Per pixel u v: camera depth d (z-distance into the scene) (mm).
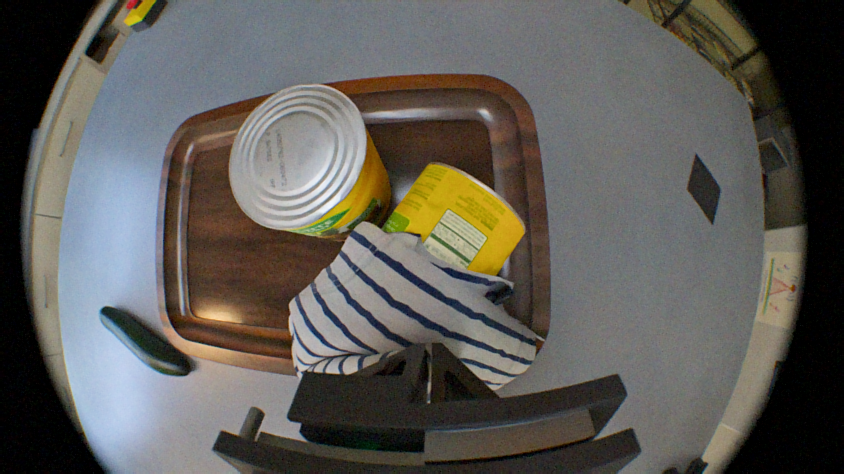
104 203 267
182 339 205
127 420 233
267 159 133
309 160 131
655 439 209
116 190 267
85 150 283
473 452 51
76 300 256
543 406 56
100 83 438
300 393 67
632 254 235
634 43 258
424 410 61
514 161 220
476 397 87
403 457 56
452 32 263
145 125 273
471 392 89
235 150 134
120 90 288
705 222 233
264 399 235
